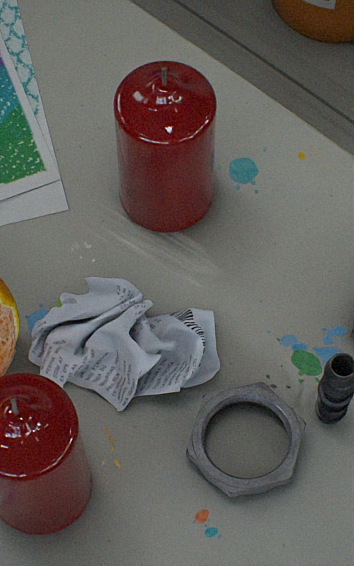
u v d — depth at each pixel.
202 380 0.656
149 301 0.665
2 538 0.626
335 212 0.705
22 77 0.742
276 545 0.626
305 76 1.732
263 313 0.679
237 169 0.716
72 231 0.699
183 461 0.644
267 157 0.719
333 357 0.602
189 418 0.654
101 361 0.661
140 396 0.659
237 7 1.782
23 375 0.566
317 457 0.645
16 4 0.765
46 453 0.550
